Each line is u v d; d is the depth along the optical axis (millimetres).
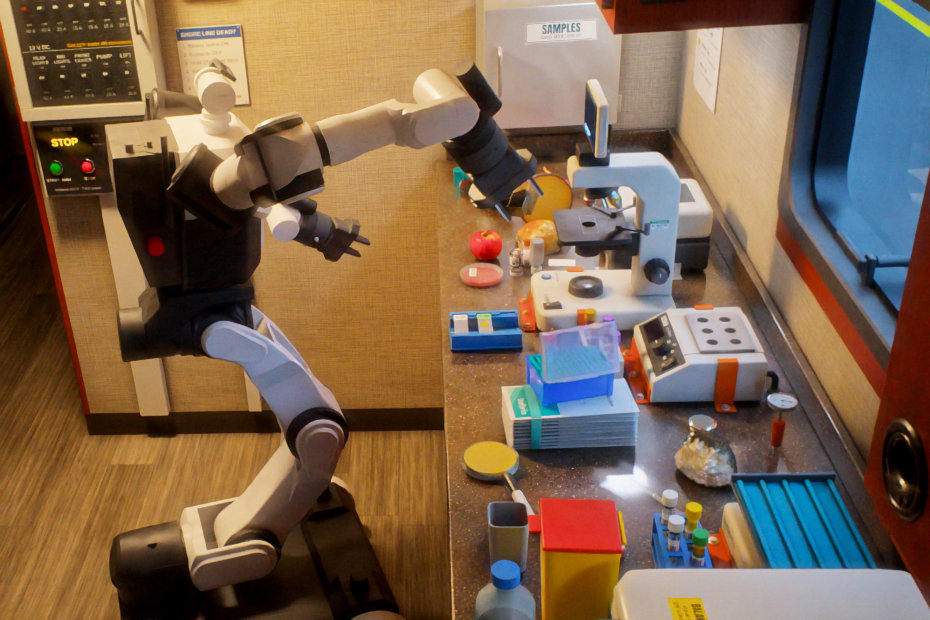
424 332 3248
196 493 3256
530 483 1751
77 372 3448
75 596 2922
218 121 2101
